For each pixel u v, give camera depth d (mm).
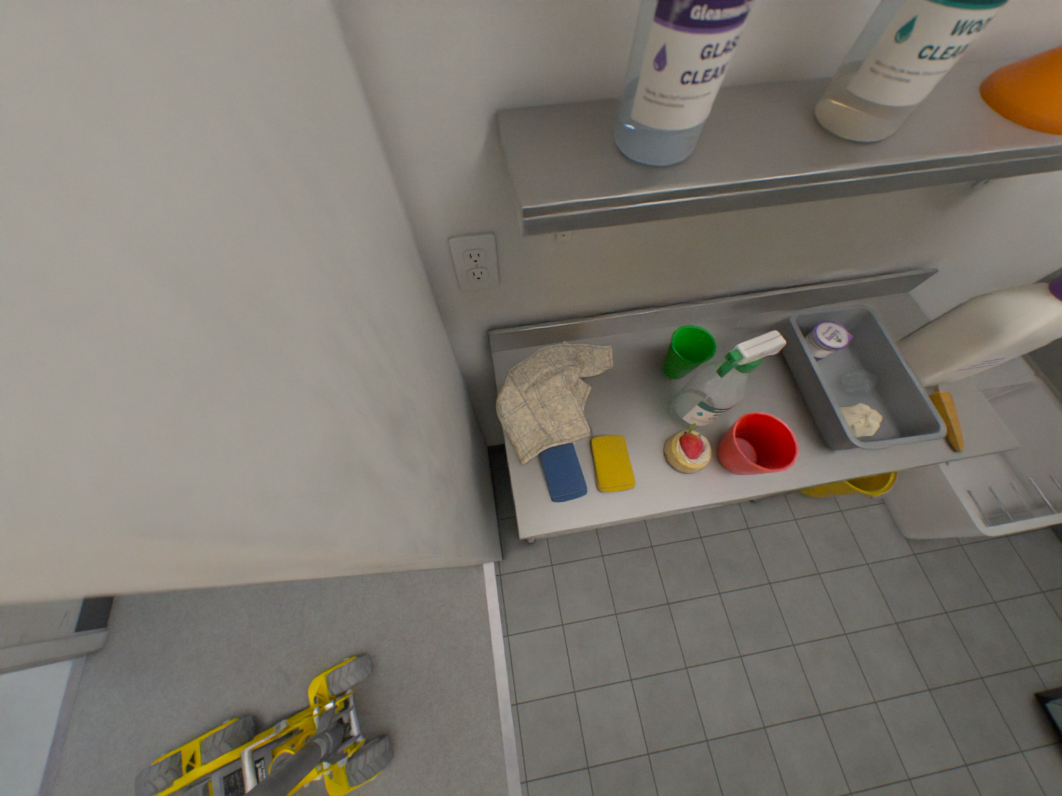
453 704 1252
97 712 1241
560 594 1385
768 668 1295
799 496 1532
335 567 278
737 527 1482
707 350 716
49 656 1166
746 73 413
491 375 960
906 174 364
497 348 797
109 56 97
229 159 140
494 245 567
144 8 111
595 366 781
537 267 633
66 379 76
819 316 775
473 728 1226
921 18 298
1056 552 1448
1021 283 994
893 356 731
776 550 1448
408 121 400
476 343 813
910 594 1388
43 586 126
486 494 1096
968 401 766
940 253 800
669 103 311
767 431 676
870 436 731
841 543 1459
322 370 188
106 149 92
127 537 83
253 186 153
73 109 86
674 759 1196
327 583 1398
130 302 92
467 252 569
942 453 722
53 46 83
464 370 912
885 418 746
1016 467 1526
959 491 1265
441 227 528
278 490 138
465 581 1402
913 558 1438
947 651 1316
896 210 655
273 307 153
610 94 409
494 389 1038
